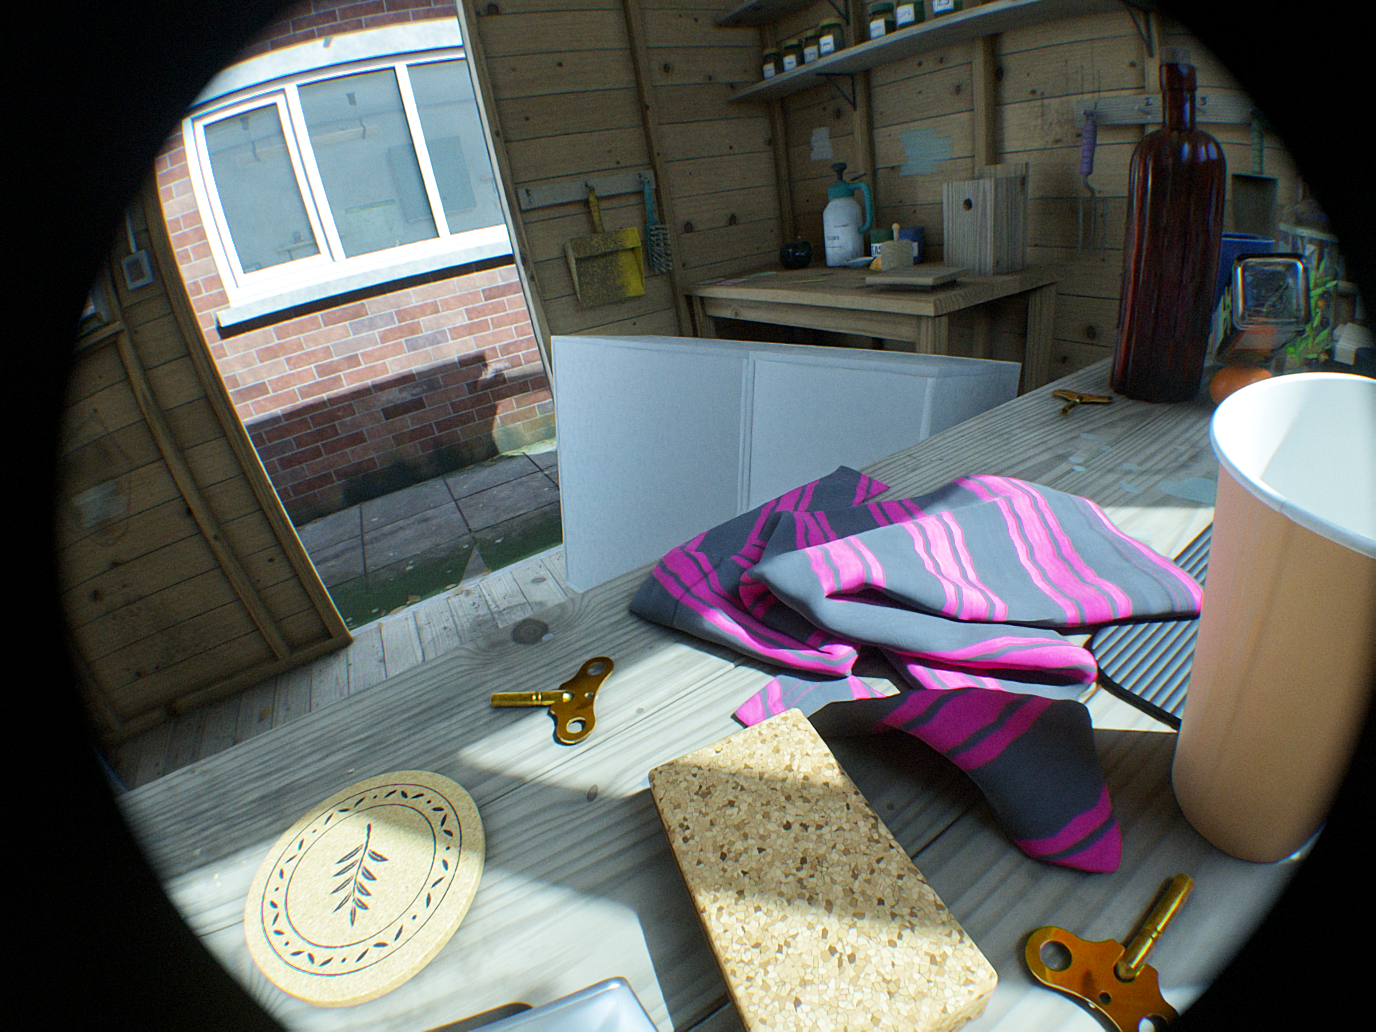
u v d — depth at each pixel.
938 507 0.375
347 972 0.167
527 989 0.167
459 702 0.289
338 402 2.780
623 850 0.208
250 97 2.130
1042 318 1.451
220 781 0.254
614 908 0.188
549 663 0.306
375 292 2.706
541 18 1.572
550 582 2.031
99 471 1.344
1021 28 1.257
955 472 0.430
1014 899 0.171
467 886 0.194
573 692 0.280
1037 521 0.324
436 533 2.530
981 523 0.322
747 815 0.183
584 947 0.177
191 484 1.470
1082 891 0.168
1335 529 0.095
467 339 3.016
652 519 1.431
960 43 1.405
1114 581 0.274
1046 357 1.507
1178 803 0.184
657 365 1.294
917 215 1.757
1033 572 0.301
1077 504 0.337
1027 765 0.181
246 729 1.545
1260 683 0.130
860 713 0.208
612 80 1.746
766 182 2.157
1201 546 0.301
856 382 0.938
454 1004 0.163
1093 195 1.245
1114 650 0.248
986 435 0.480
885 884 0.156
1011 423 0.495
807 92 1.915
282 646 1.745
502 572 2.138
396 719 0.283
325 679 1.713
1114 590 0.266
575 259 1.832
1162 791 0.191
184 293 1.316
